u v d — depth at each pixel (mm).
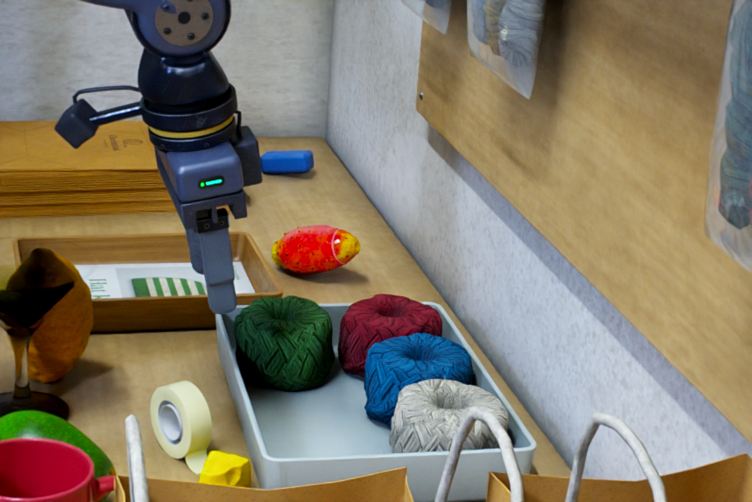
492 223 1369
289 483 1071
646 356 1049
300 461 1065
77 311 1211
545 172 1184
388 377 1194
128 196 1672
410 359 1205
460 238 1463
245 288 1470
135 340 1353
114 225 1640
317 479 1074
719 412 943
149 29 1042
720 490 672
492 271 1371
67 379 1265
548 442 1219
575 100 1120
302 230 1512
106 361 1306
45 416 1043
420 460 1086
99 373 1281
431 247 1560
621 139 1039
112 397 1239
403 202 1662
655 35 981
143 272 1491
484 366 1354
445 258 1512
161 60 1062
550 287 1229
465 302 1451
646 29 995
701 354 926
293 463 1064
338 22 1954
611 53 1052
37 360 1218
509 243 1325
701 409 967
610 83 1055
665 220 973
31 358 1219
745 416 871
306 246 1500
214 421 1212
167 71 1059
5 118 1927
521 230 1294
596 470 1140
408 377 1188
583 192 1108
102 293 1431
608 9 1055
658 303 986
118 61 1939
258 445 1084
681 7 942
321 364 1270
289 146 1979
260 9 1961
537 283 1259
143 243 1514
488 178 1320
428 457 1087
